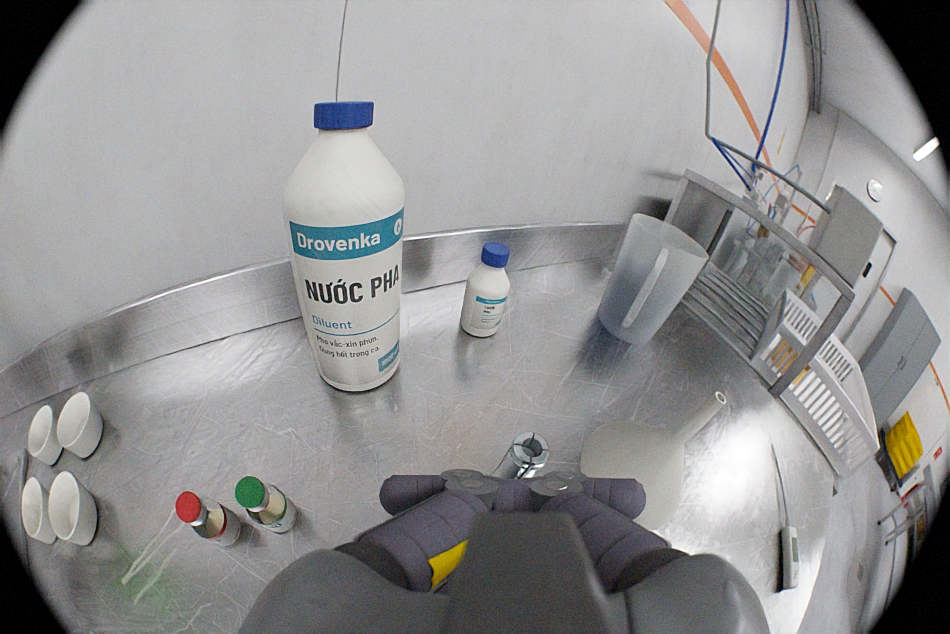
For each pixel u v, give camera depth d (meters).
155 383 0.213
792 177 2.173
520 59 0.316
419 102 0.307
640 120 0.495
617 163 0.552
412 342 0.331
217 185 0.241
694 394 0.334
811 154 1.758
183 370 0.237
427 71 0.282
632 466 0.209
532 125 0.403
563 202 0.552
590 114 0.434
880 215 1.005
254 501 0.132
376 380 0.270
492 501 0.100
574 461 0.250
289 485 0.192
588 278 0.512
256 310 0.289
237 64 0.169
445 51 0.271
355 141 0.155
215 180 0.236
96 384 0.175
